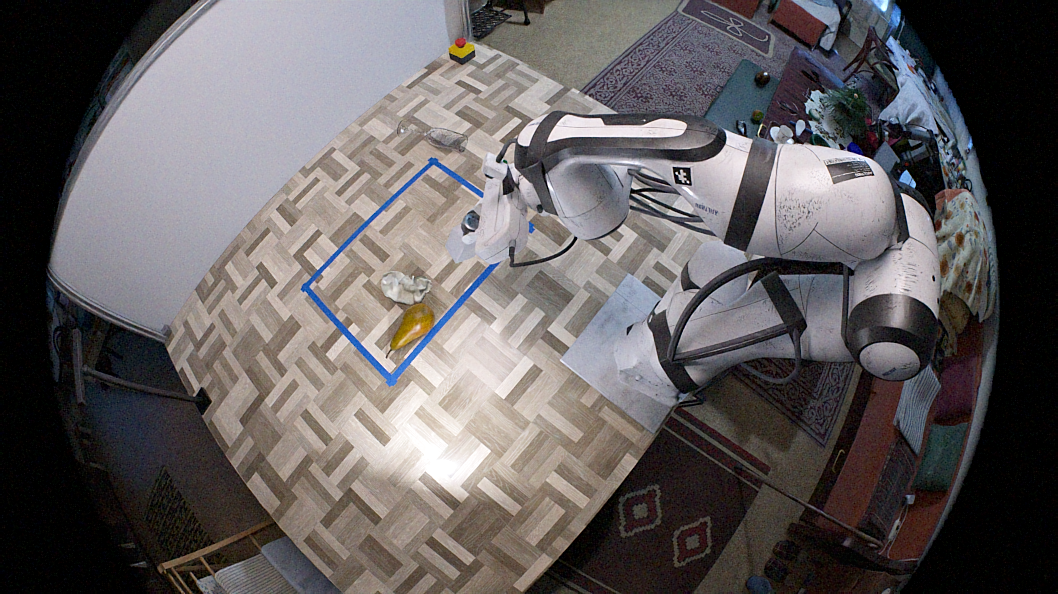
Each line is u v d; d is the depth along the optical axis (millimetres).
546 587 1304
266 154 927
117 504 1145
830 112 1339
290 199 1043
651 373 781
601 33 2280
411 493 799
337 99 1015
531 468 819
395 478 809
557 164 410
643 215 1013
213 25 509
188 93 581
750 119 1503
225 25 540
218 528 1312
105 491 1074
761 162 275
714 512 1380
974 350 870
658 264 969
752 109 1527
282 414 848
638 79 2115
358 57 961
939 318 1129
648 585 1289
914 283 206
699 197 321
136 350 1586
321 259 978
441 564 746
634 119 351
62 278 390
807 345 377
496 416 855
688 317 440
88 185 408
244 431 829
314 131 1026
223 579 632
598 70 2142
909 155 1186
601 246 984
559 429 846
